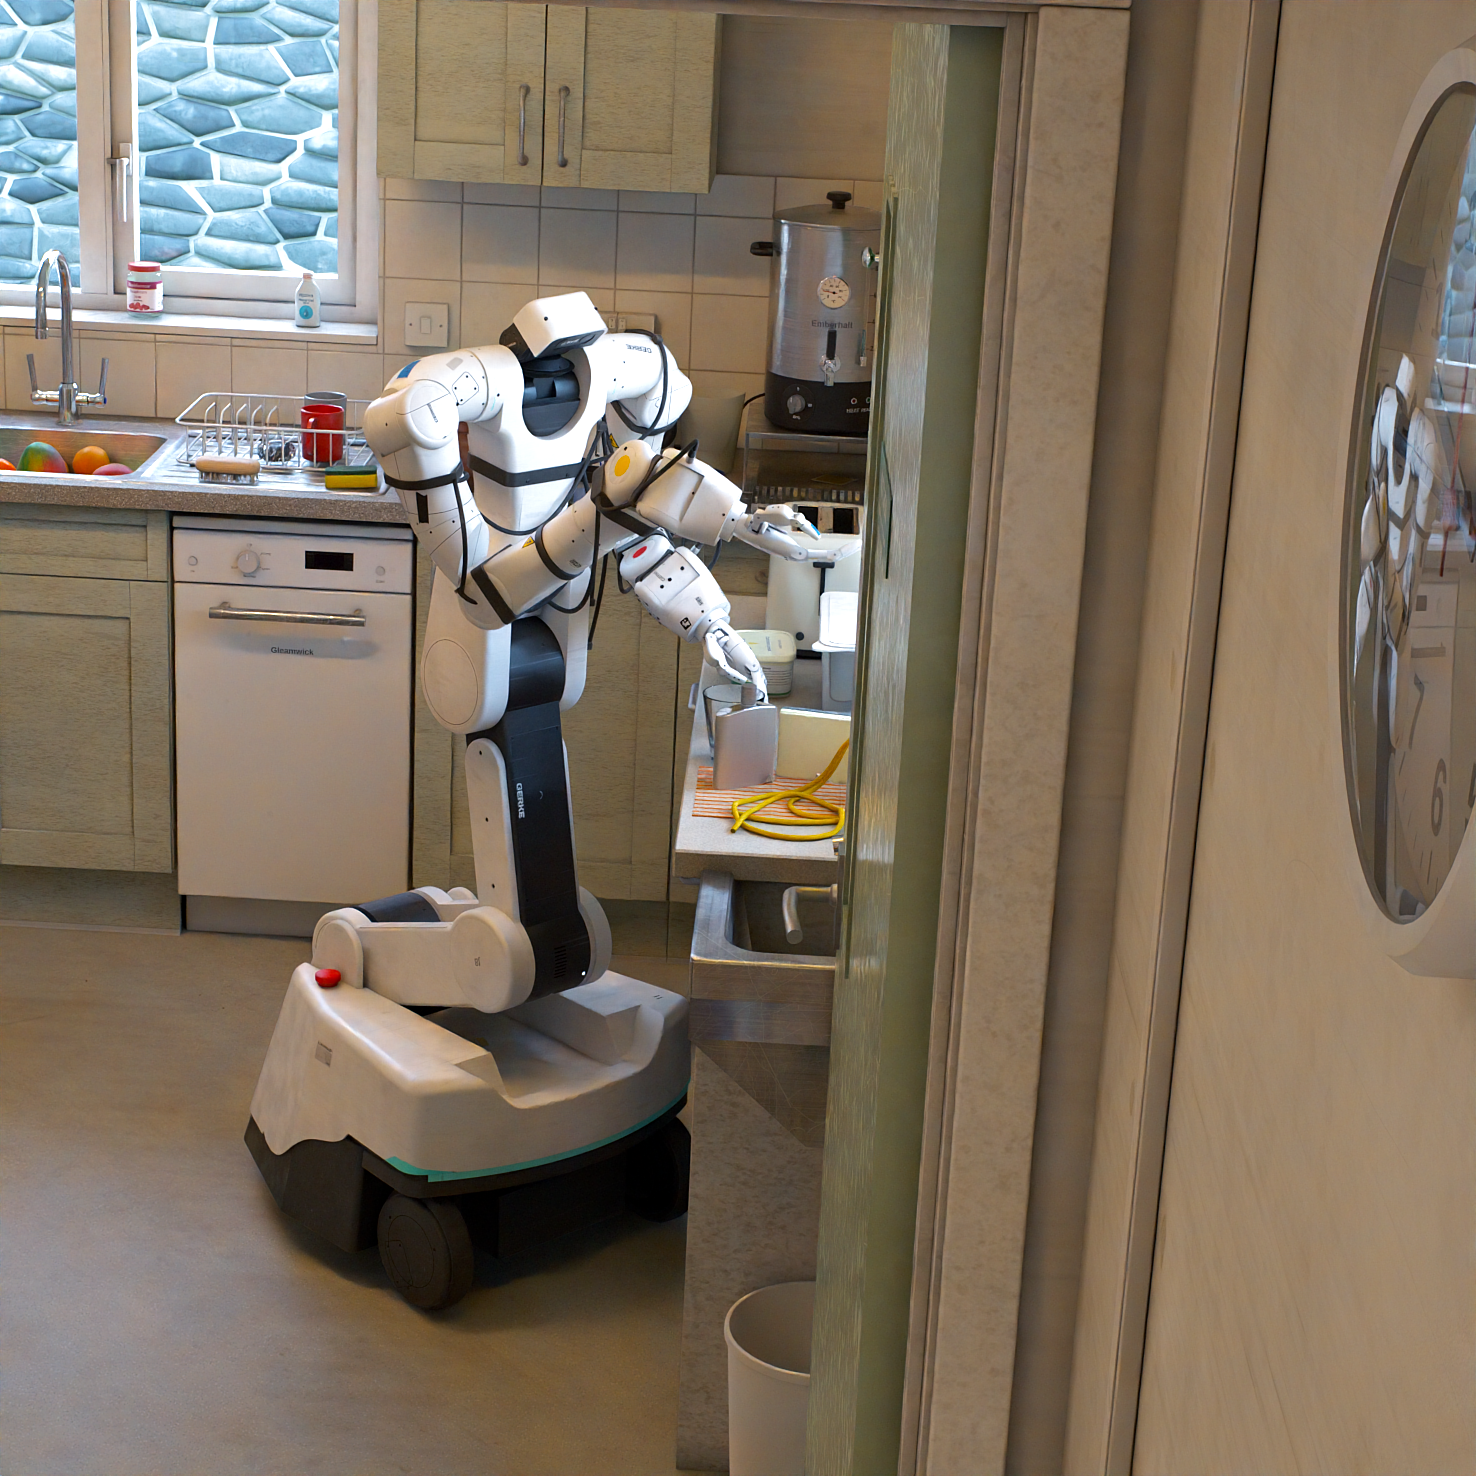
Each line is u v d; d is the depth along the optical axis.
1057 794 2.067
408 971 4.465
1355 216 1.315
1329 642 1.080
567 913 4.362
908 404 2.330
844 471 5.719
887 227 2.852
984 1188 2.164
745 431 5.456
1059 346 1.969
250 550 5.392
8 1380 4.111
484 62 5.362
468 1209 4.418
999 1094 2.140
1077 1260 2.196
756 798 3.854
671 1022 4.489
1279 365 1.503
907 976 2.248
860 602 3.064
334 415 5.509
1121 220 1.957
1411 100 1.204
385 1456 3.969
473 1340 4.274
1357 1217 1.189
